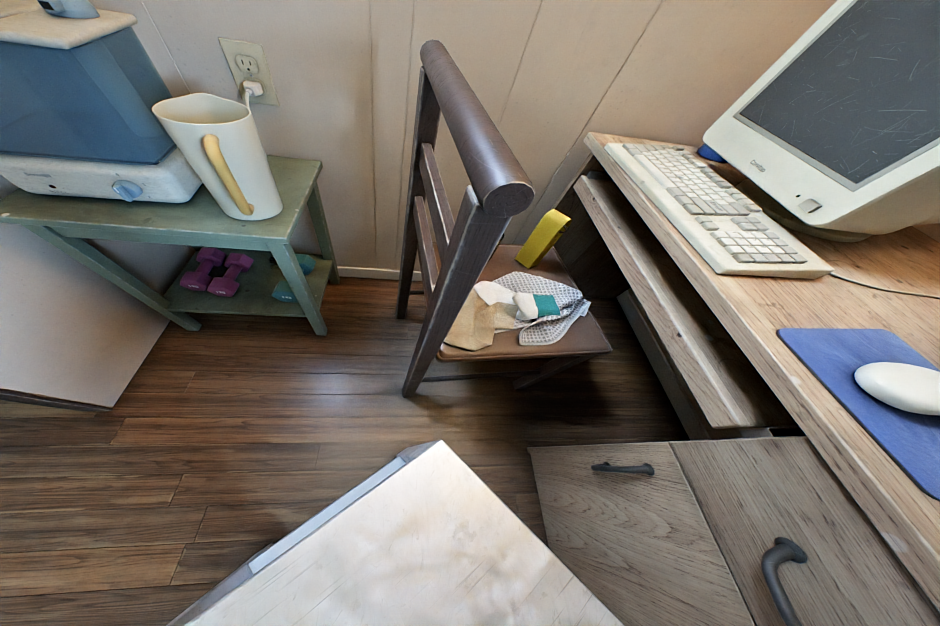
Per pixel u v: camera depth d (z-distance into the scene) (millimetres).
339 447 830
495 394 994
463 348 583
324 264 1028
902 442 265
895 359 333
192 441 791
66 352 685
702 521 379
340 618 249
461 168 777
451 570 277
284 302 908
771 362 316
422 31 523
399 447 852
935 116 320
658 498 441
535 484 841
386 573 270
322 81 591
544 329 617
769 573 279
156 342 944
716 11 505
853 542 258
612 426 981
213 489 734
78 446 750
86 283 716
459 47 545
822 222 398
